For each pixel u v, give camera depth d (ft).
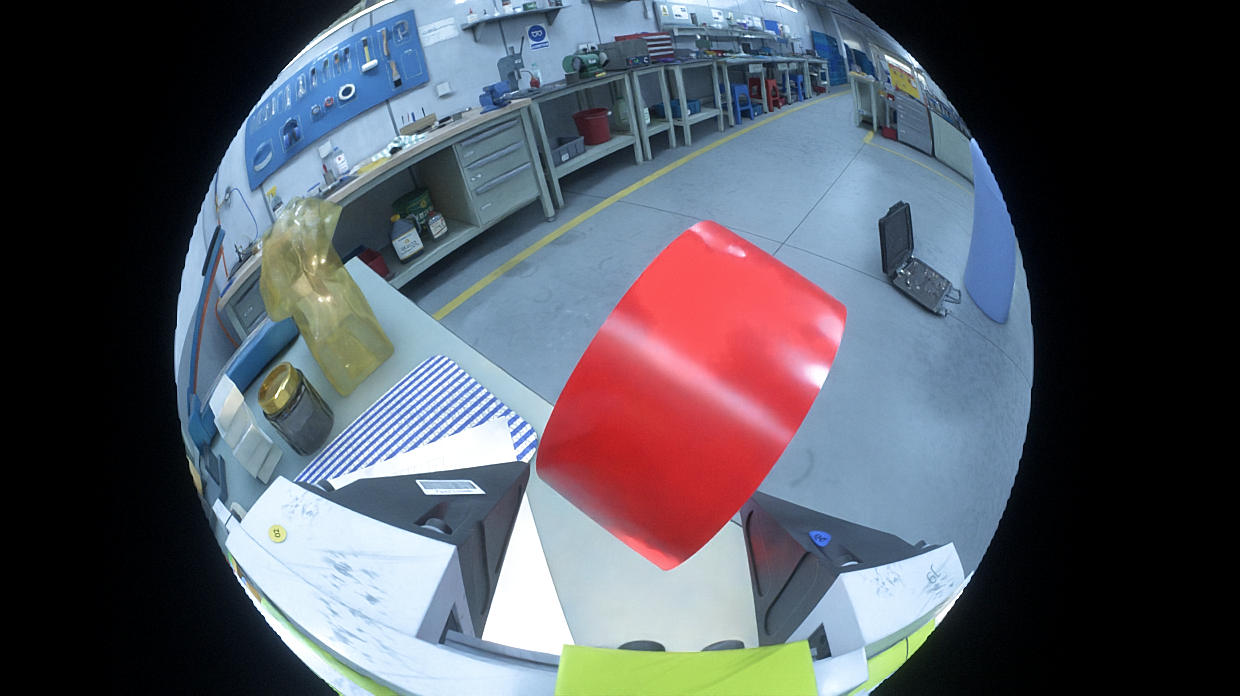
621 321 0.318
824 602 0.187
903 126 9.793
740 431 0.285
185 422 1.515
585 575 0.839
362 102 5.742
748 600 0.721
